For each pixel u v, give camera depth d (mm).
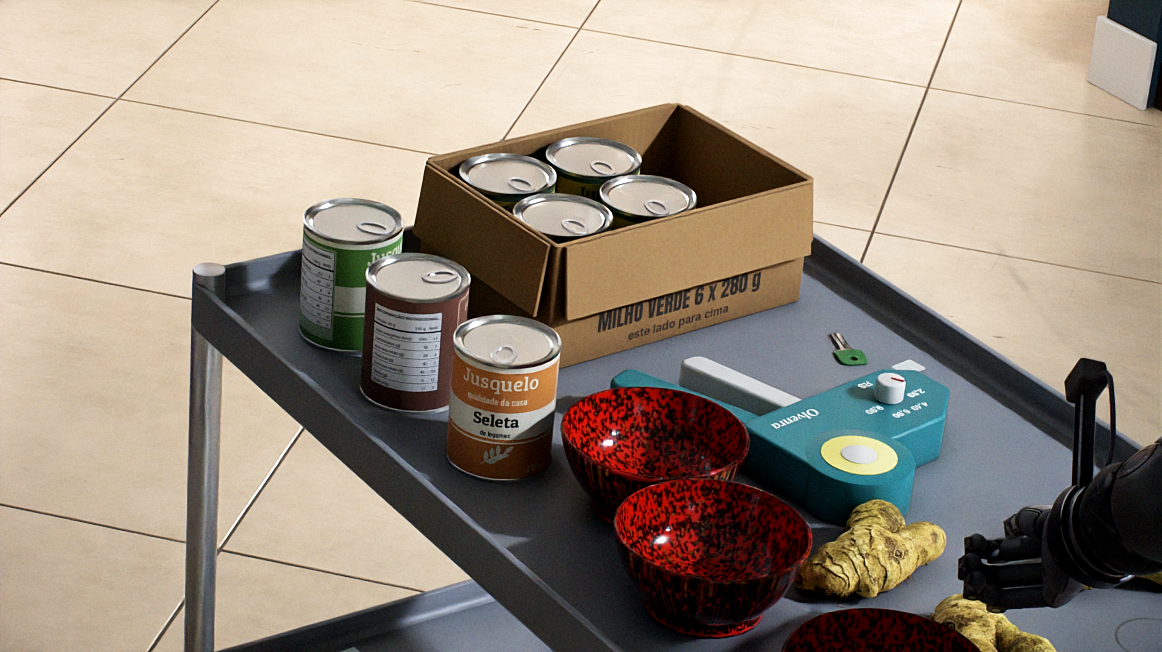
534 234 2245
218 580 3575
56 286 4203
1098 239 4624
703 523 2040
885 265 4481
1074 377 1819
